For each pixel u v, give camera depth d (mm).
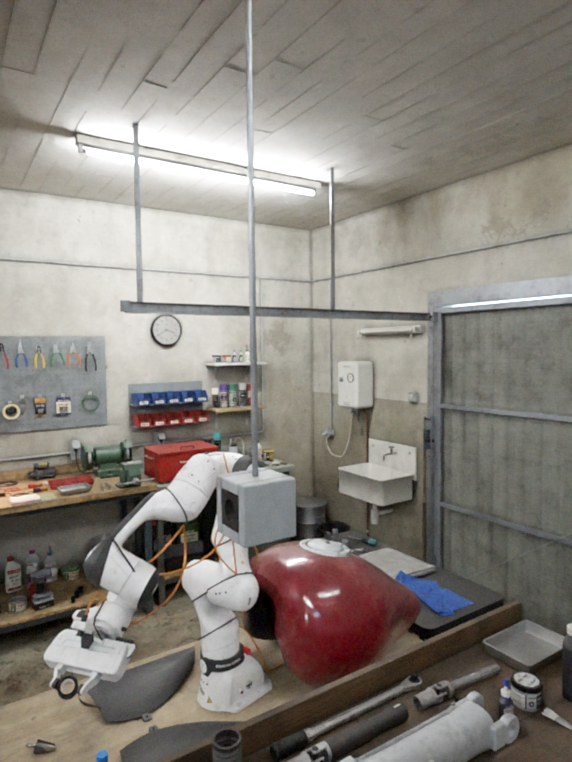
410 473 3990
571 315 2955
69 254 3814
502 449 3355
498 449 3379
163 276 4201
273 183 3544
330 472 4858
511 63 2076
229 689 1488
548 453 3100
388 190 3730
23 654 3129
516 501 3287
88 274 3891
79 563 3937
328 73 2135
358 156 3062
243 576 1472
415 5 1717
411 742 1101
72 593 3477
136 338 4103
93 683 1157
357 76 2160
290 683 1607
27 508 3090
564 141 2875
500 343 3337
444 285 3679
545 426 3098
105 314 3969
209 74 2132
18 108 2408
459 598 2198
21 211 3635
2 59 2005
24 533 3725
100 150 2925
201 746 1118
